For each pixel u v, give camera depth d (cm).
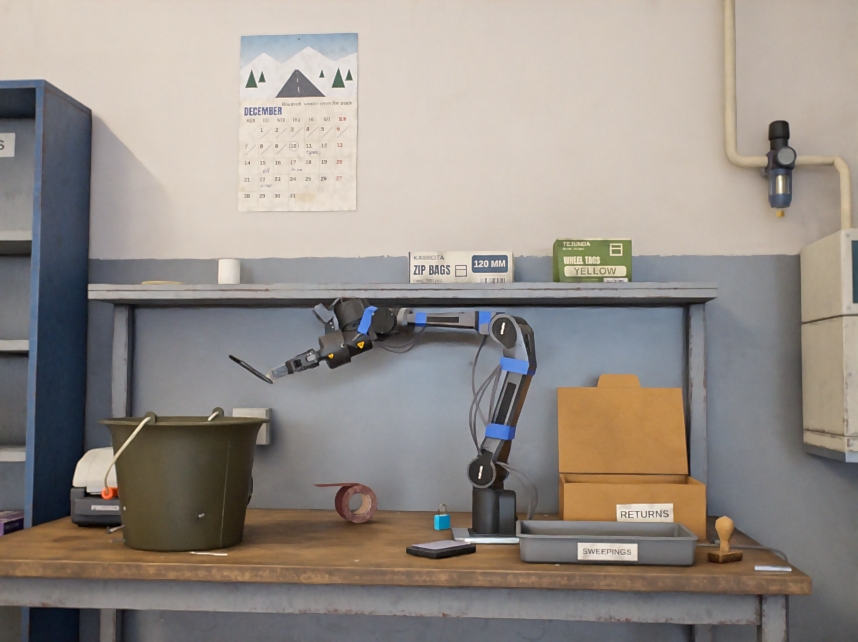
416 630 238.5
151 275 249.6
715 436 235.1
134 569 169.2
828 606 230.5
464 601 168.4
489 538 190.0
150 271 249.7
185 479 178.5
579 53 243.4
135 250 250.3
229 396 246.0
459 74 245.7
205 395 246.5
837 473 232.1
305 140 247.9
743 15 240.4
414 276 227.4
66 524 213.4
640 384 237.3
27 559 171.5
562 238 225.2
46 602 174.8
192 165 250.3
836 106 237.2
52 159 230.5
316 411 243.8
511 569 164.5
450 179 244.3
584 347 239.0
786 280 235.8
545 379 239.4
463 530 200.0
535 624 236.1
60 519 221.0
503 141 243.7
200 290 228.7
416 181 245.1
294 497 243.0
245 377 245.9
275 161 248.2
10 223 251.6
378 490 241.3
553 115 243.0
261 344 246.0
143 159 251.6
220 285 228.3
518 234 242.0
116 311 245.2
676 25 241.7
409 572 165.1
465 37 246.1
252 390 245.6
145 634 244.3
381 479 241.4
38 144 225.8
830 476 232.2
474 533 193.5
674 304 237.7
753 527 233.1
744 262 236.9
